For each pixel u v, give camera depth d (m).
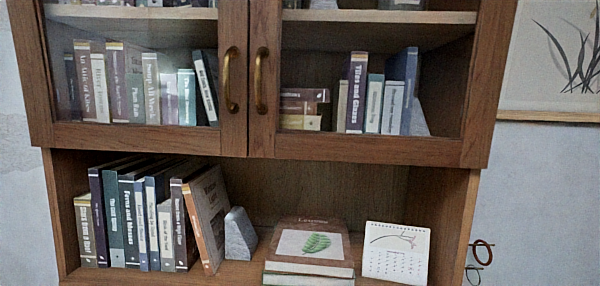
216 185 0.716
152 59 0.550
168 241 0.610
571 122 0.772
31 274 0.993
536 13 0.717
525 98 0.757
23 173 0.919
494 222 0.841
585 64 0.732
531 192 0.816
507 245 0.852
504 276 0.872
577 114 0.747
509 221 0.837
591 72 0.735
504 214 0.834
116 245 0.624
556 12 0.714
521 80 0.749
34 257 0.979
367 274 0.633
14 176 0.924
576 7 0.709
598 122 0.768
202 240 0.596
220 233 0.688
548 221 0.829
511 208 0.829
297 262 0.579
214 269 0.621
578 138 0.779
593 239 0.830
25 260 0.984
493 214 0.837
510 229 0.842
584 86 0.742
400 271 0.618
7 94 0.870
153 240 0.613
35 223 0.953
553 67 0.738
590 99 0.747
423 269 0.608
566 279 0.859
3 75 0.859
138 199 0.589
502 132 0.789
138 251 0.621
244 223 0.710
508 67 0.745
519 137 0.789
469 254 0.866
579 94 0.747
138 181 0.587
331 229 0.736
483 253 0.862
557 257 0.848
